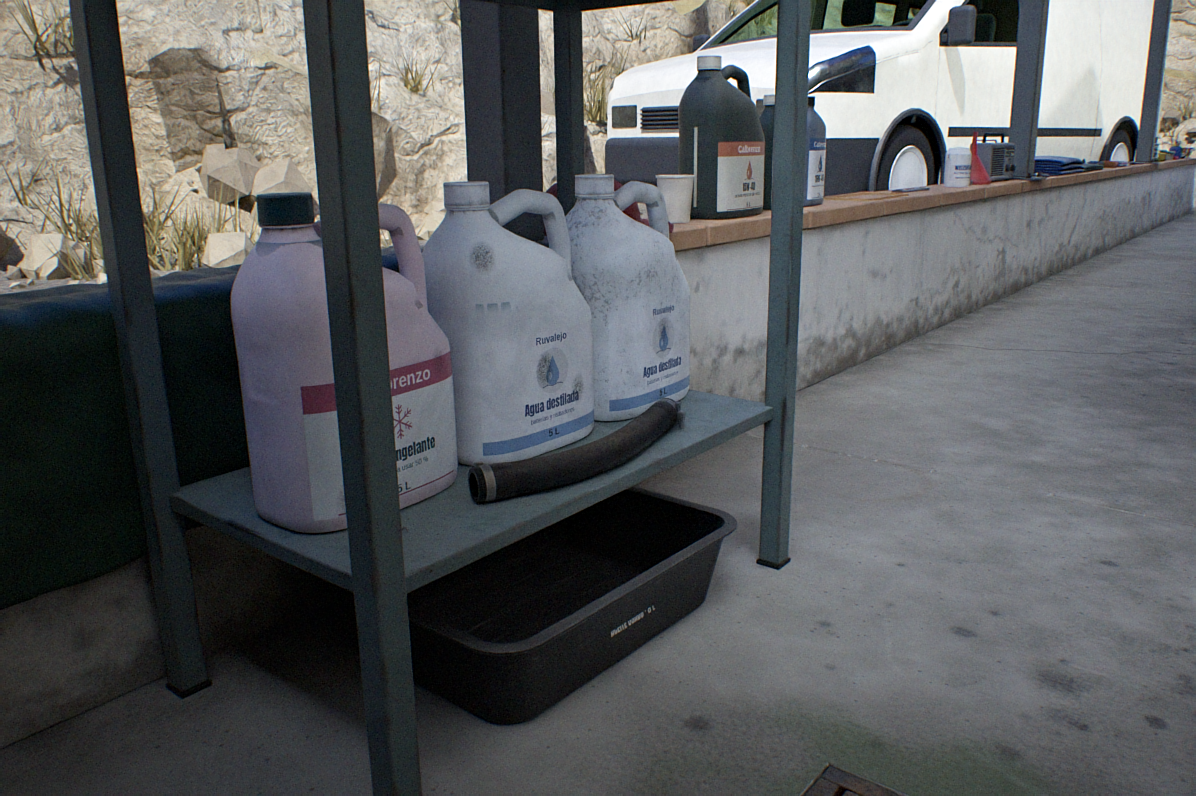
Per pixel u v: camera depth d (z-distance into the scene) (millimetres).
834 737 891
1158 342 2564
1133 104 7197
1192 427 1814
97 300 882
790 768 848
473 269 928
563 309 1008
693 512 1179
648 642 1066
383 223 870
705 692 968
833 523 1388
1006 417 1896
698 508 1174
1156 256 4395
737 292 1831
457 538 812
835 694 960
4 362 803
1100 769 836
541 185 1363
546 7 1255
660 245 1135
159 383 895
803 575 1224
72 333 847
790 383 1185
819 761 856
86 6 790
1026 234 3403
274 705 953
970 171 2875
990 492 1498
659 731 905
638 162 5527
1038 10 3197
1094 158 6918
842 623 1101
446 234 950
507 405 973
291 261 771
